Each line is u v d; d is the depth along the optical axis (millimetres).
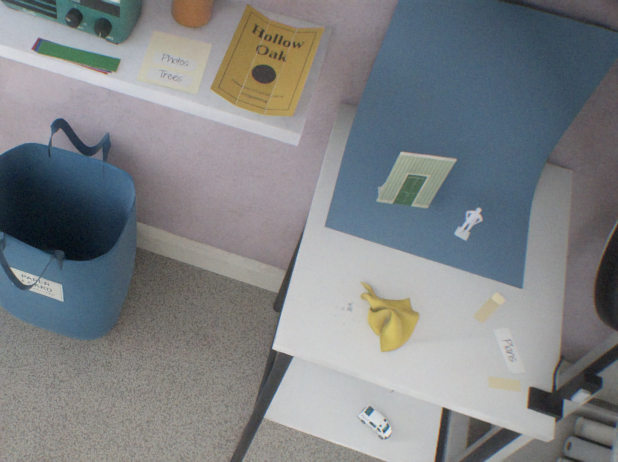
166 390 1928
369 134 1393
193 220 1960
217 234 1975
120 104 1695
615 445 1071
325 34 1337
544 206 1354
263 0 1347
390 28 1255
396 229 1314
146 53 1295
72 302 1776
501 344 1219
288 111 1228
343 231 1308
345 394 1602
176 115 1663
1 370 1935
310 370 1625
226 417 1901
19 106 1822
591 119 1318
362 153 1389
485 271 1282
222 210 1884
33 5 1292
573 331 1805
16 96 1795
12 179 1852
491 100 1296
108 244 2027
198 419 1896
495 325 1236
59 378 1931
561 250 1311
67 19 1264
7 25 1314
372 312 1212
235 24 1339
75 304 1782
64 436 1860
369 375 1185
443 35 1234
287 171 1688
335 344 1207
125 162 1859
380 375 1185
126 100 1678
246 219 1881
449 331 1227
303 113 1248
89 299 1759
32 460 1829
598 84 1260
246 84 1271
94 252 2083
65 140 1869
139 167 1857
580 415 1753
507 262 1292
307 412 1580
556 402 1146
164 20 1336
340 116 1434
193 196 1878
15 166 1816
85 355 1964
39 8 1291
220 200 1854
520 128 1319
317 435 1560
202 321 2026
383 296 1253
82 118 1779
